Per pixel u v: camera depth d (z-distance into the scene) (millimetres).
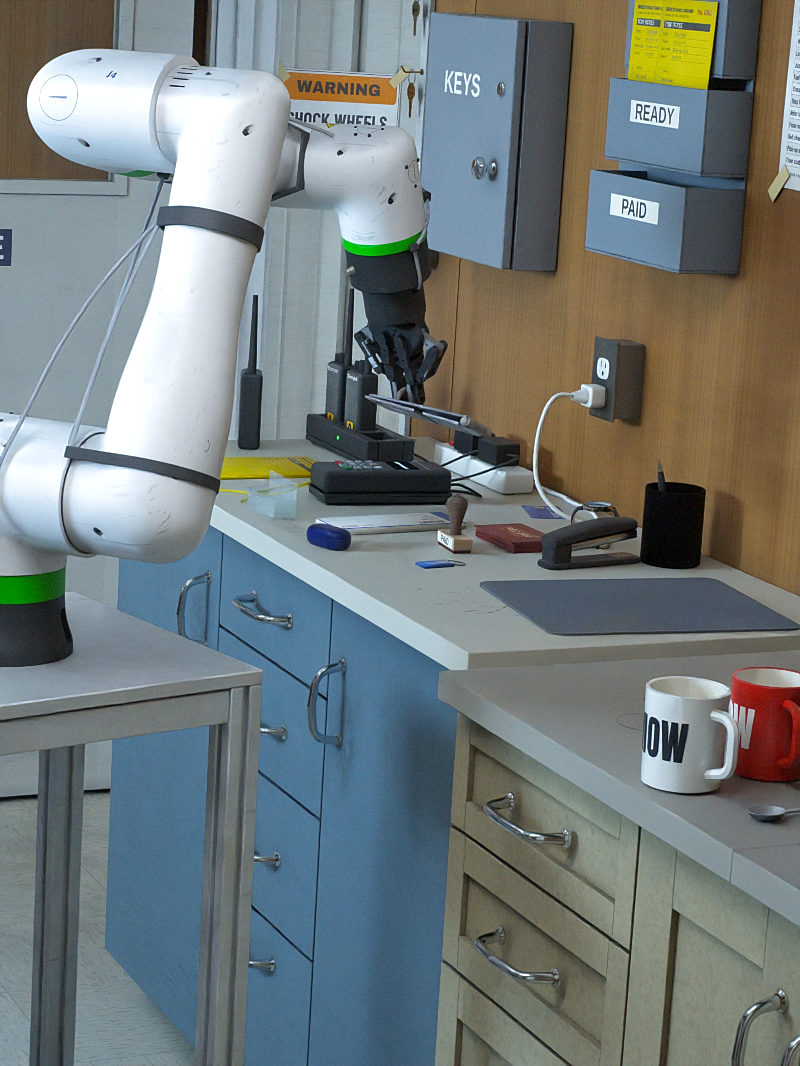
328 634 3485
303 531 3641
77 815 3202
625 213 3630
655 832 2572
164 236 2804
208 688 2845
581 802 2761
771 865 2409
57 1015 3241
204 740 3921
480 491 3990
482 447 4036
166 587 4051
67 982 3241
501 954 2959
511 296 4149
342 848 3465
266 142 2795
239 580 3771
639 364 3778
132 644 2956
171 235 2789
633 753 2730
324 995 3536
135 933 4236
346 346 4239
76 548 2833
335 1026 3506
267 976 3722
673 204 3514
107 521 2747
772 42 3455
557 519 3820
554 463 4038
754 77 3491
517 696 2918
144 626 3037
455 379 4340
